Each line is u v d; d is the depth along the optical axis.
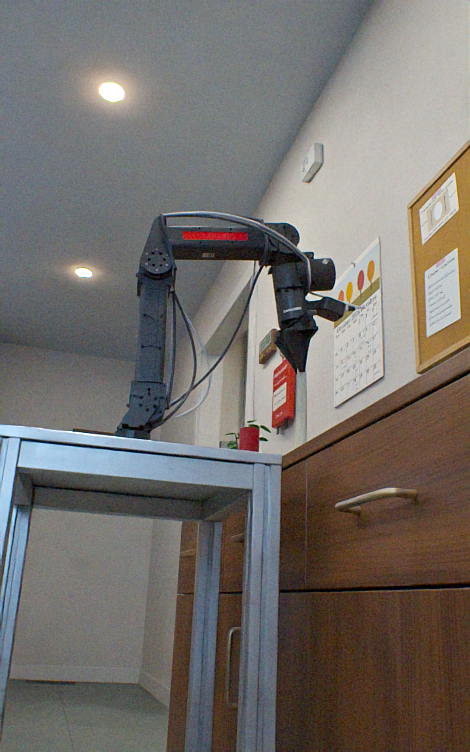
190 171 2.992
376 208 1.875
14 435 0.821
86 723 2.987
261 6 2.145
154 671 4.158
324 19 2.180
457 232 1.423
